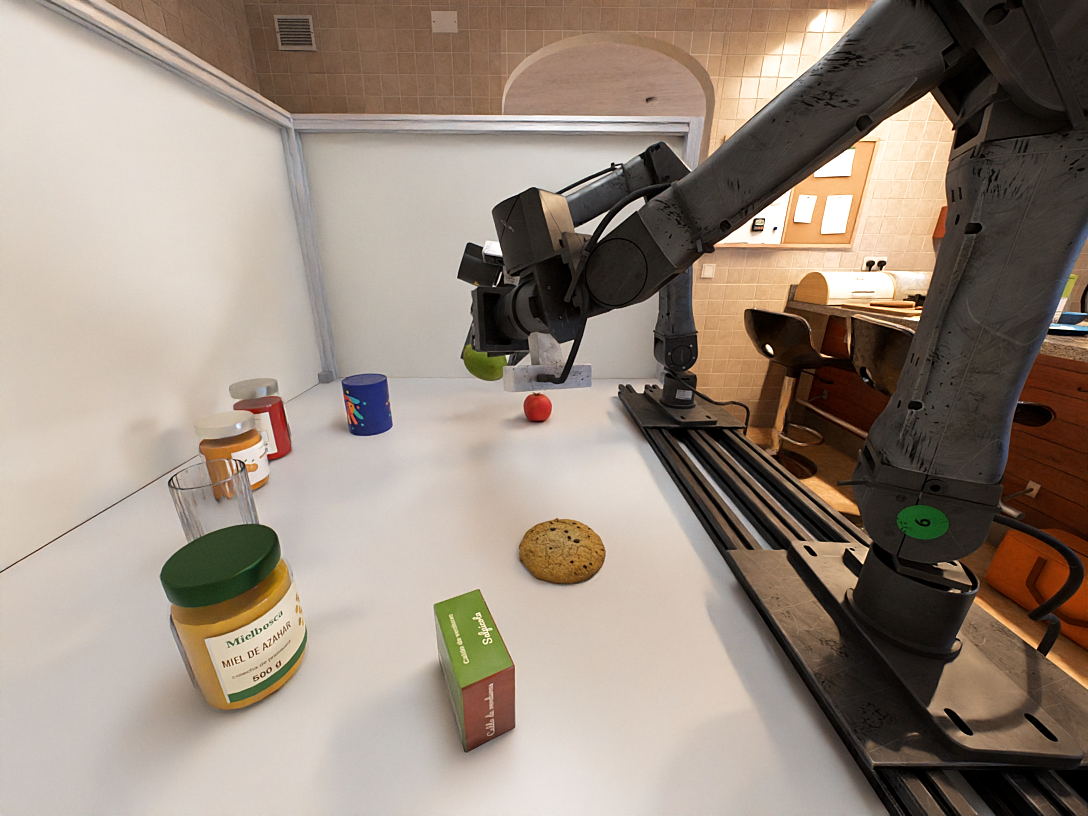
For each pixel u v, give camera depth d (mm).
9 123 433
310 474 622
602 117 896
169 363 626
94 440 519
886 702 271
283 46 2162
